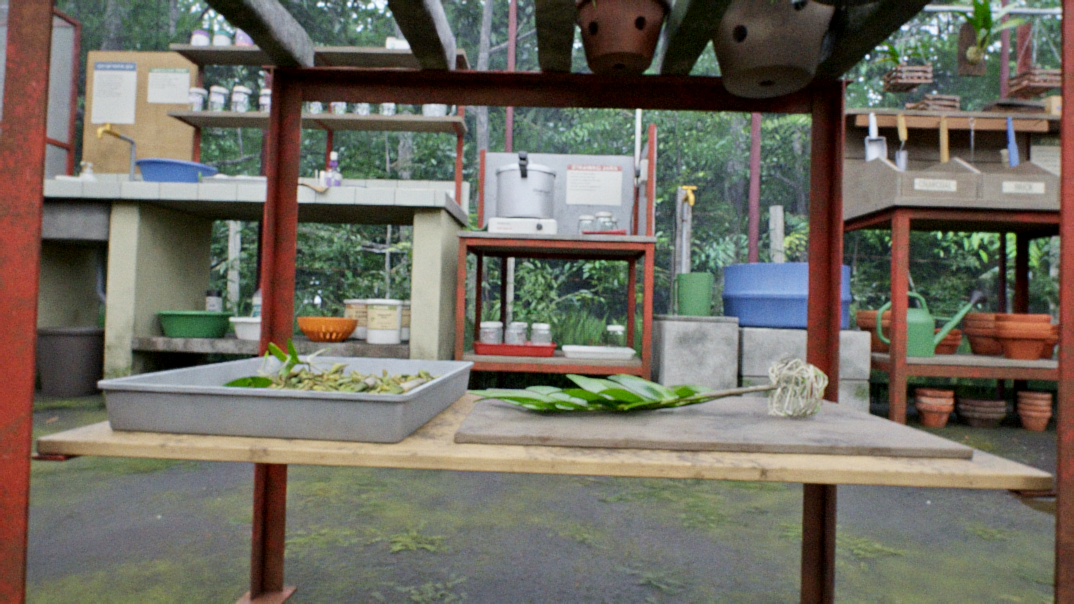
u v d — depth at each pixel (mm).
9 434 419
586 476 1478
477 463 448
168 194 2303
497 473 1480
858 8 678
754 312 2316
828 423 580
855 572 961
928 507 1310
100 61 2924
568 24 684
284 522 833
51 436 463
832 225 819
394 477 1416
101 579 854
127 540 995
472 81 846
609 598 852
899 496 1387
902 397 2204
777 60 693
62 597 799
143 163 2389
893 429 558
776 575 943
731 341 2232
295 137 844
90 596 805
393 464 449
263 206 2434
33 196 423
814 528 817
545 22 682
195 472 1403
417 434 516
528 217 2513
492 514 1182
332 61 2790
